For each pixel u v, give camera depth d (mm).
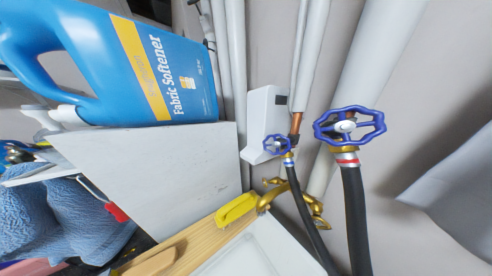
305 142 316
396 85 164
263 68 360
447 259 173
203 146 284
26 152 485
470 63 121
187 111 240
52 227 198
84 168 174
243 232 467
